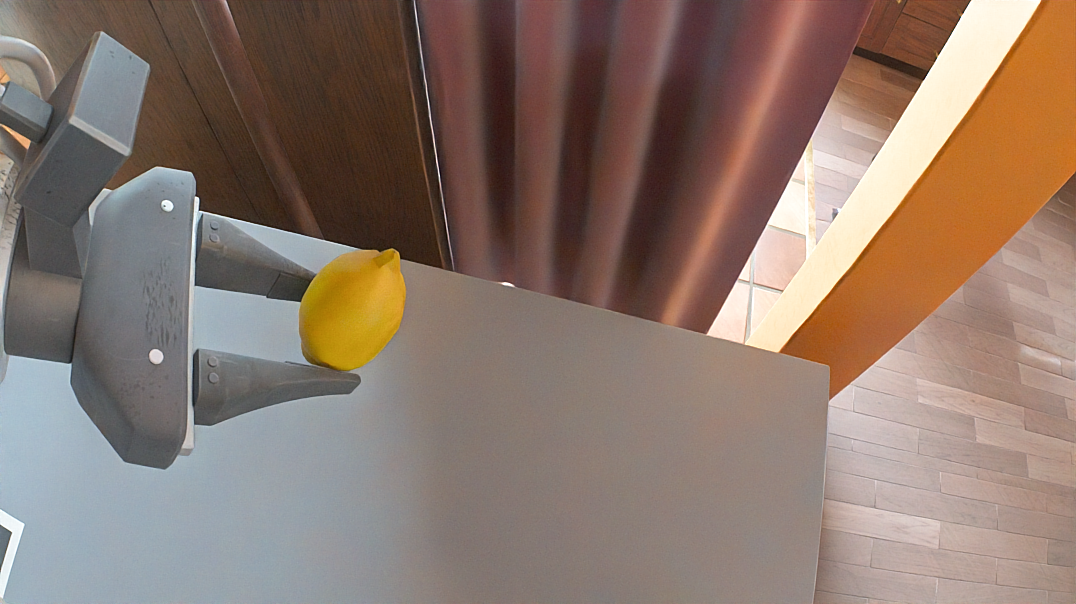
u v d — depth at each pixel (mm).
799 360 469
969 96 564
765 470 427
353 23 746
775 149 833
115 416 188
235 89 695
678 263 1010
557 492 419
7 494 391
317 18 749
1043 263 1622
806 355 1118
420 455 429
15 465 403
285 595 378
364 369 458
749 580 390
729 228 1010
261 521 401
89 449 416
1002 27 495
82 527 386
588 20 764
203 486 410
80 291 188
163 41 844
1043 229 1690
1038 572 1167
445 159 981
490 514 411
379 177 1037
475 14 771
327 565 390
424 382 455
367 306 260
